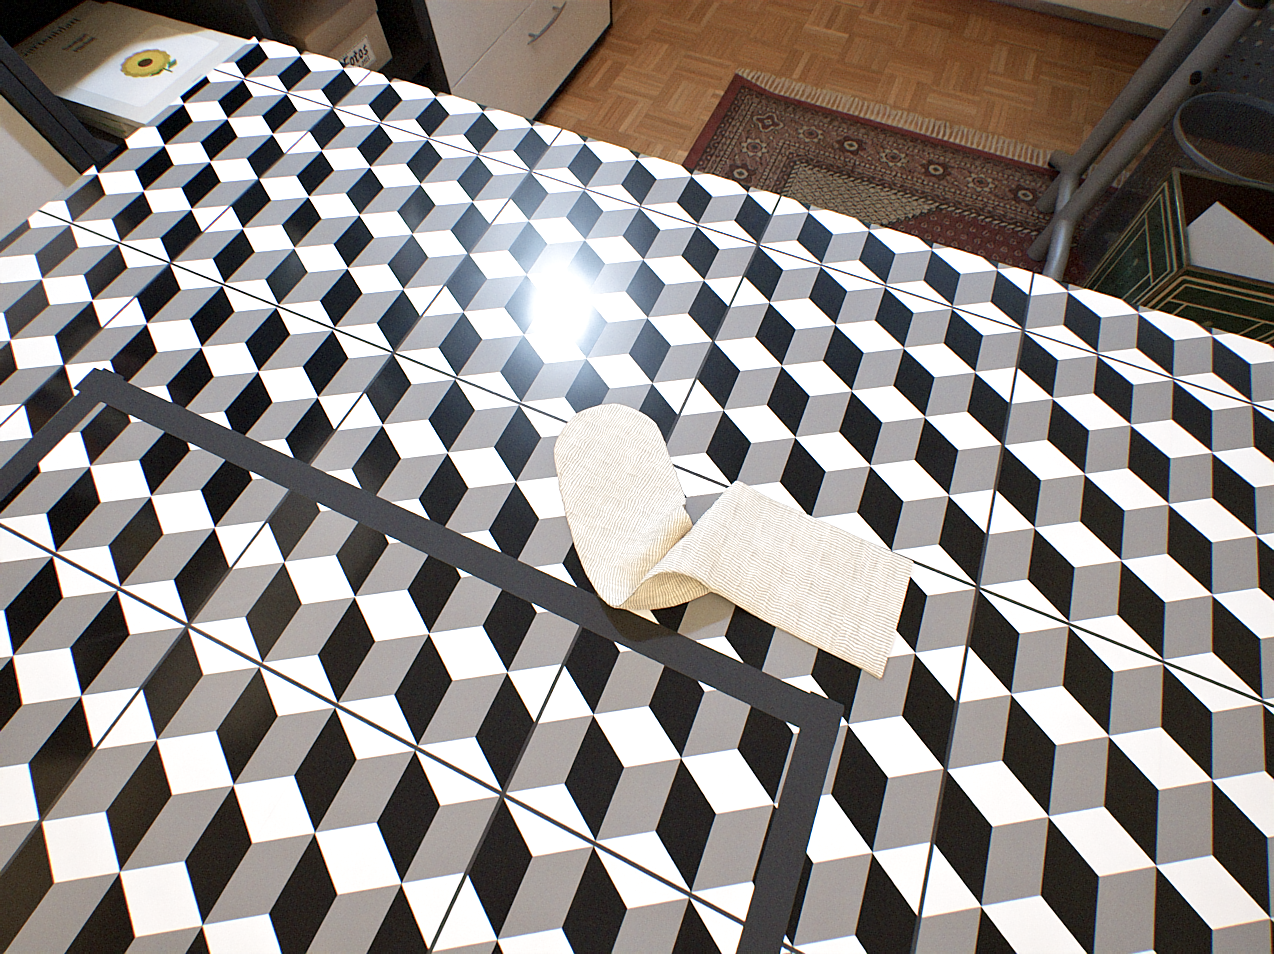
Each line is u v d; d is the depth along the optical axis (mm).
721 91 1837
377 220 582
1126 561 434
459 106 661
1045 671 400
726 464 467
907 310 537
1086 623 414
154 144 630
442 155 625
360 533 440
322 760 373
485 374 503
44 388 494
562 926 337
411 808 362
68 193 596
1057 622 414
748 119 1765
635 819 360
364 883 345
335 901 341
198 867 348
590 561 428
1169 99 1131
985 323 531
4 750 374
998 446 476
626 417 481
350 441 474
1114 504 454
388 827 358
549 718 385
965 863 352
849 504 453
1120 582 427
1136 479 464
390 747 377
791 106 1792
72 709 385
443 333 522
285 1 1031
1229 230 1146
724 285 549
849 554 432
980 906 342
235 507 448
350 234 574
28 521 442
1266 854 355
